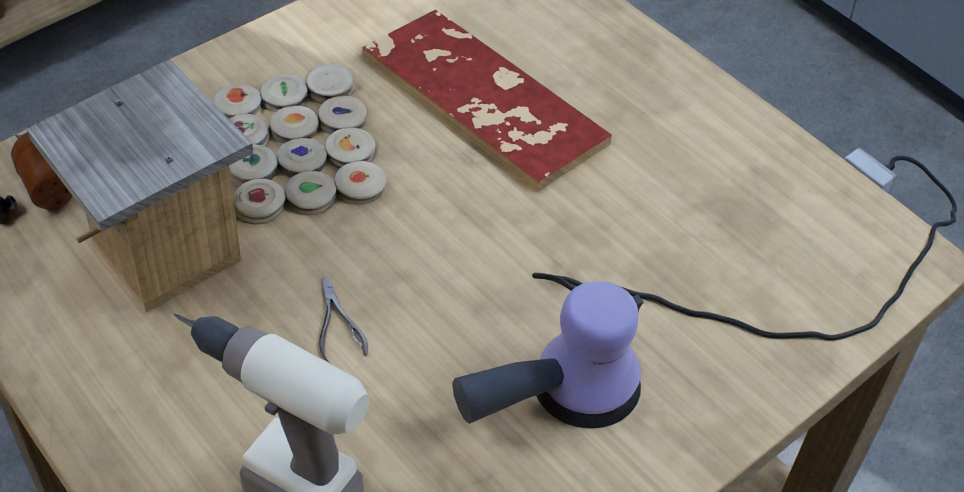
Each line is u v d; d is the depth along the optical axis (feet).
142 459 4.535
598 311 4.489
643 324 5.067
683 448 4.674
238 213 5.352
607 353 4.497
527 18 6.360
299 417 3.891
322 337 4.934
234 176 5.469
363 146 5.604
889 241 5.430
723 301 5.164
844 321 5.114
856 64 10.539
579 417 4.706
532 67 6.102
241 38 6.174
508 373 4.570
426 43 6.098
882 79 10.425
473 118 5.750
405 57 6.021
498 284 5.178
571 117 5.783
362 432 4.669
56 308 4.989
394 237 5.327
